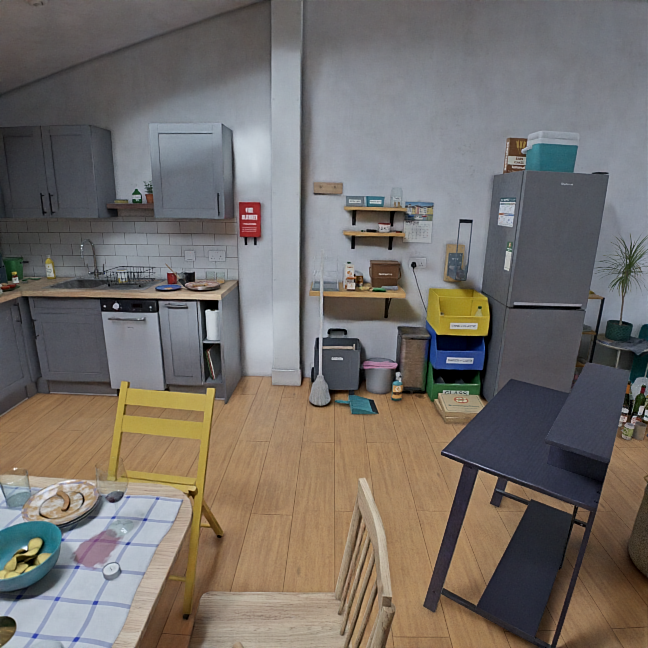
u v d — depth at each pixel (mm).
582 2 3116
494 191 3455
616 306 3795
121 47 3239
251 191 3564
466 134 3413
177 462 2661
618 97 3305
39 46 2840
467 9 3154
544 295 3099
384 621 789
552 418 1746
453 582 1833
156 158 3185
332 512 2263
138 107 3384
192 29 3219
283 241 3500
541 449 1518
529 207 2926
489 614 1542
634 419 3173
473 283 3756
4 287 3137
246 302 3833
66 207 3300
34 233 3669
